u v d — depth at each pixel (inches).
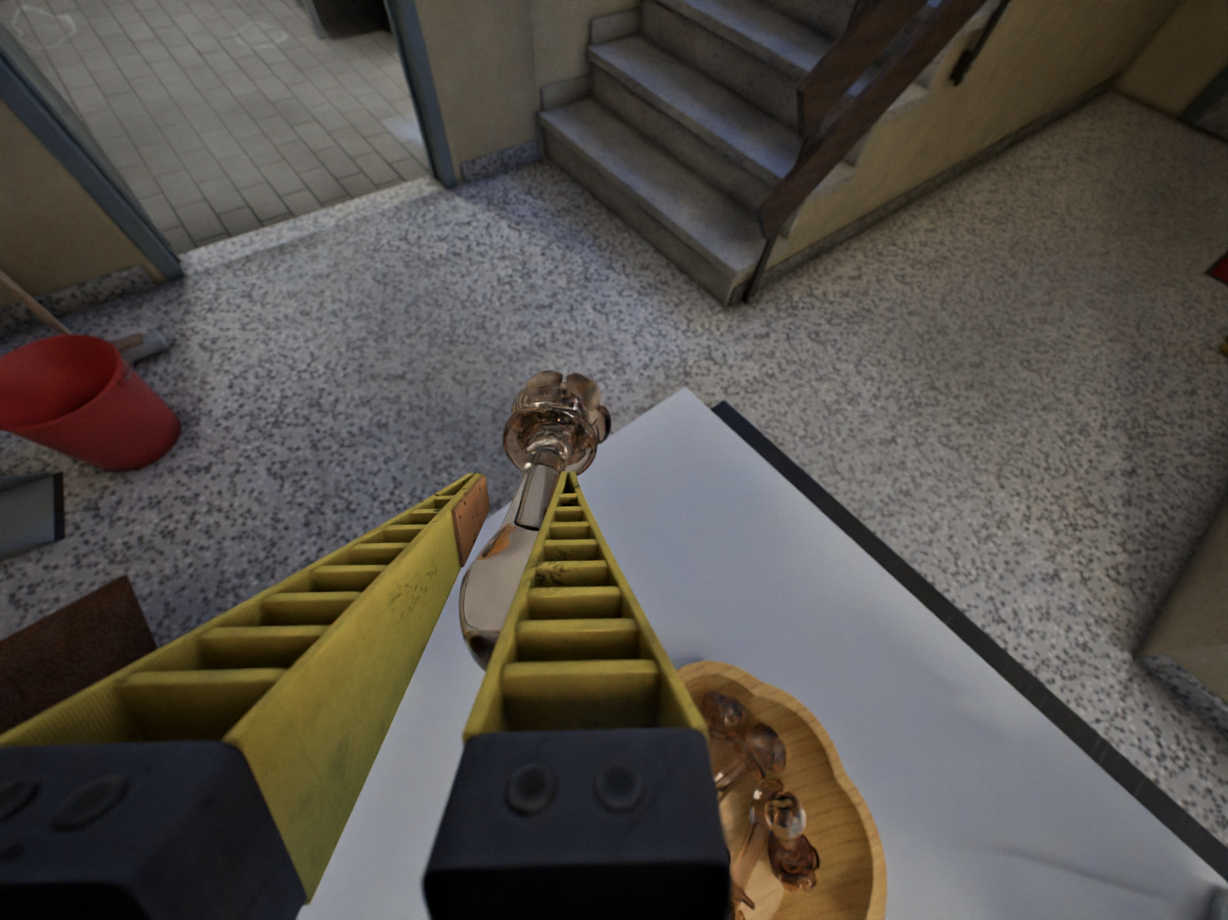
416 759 17.29
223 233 70.39
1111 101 118.49
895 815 17.64
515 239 75.16
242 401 56.71
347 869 15.68
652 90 72.52
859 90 61.87
